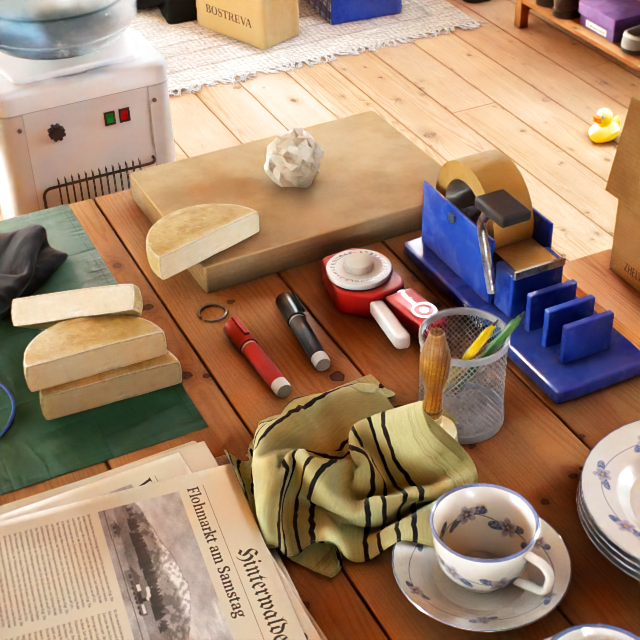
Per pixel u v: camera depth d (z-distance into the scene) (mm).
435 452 1041
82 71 1808
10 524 1013
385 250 1388
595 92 3415
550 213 2896
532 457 1103
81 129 1775
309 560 1006
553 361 1180
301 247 1354
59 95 1730
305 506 1040
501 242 1244
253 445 1086
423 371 1010
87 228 1446
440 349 995
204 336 1266
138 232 1435
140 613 932
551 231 1242
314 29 3816
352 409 1134
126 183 1856
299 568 1003
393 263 1366
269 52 3683
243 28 3722
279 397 1182
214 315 1295
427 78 3516
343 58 3647
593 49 3650
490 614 946
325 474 1028
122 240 1424
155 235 1308
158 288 1340
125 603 941
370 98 3423
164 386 1196
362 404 1142
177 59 3662
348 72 3566
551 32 3762
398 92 3448
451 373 1075
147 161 1852
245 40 3738
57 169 1792
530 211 1131
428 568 990
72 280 1356
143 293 1333
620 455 1048
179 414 1165
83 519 1016
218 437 1137
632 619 950
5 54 1787
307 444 1086
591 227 2840
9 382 1212
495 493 984
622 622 947
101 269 1372
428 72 3548
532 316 1208
